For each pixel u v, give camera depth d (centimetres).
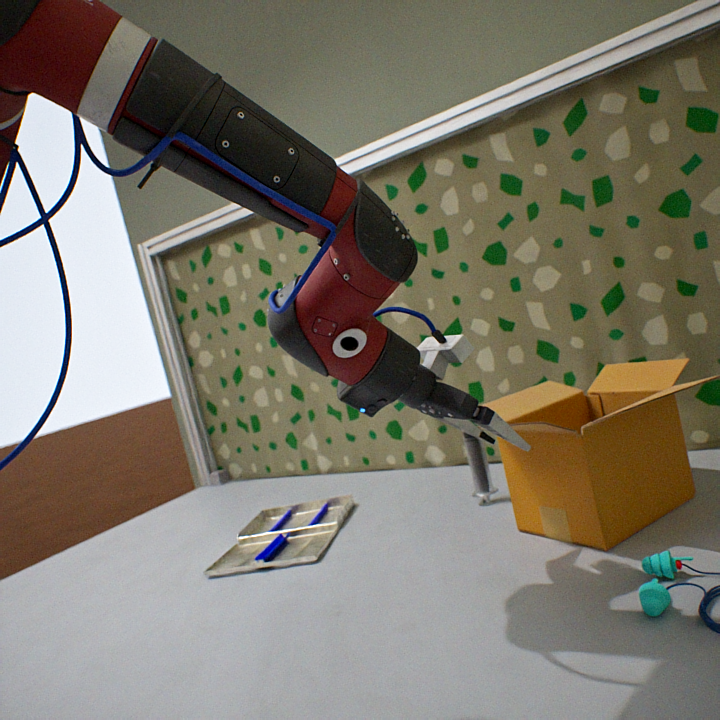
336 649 75.5
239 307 170.5
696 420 113.2
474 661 66.2
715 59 100.9
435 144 129.9
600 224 115.5
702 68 102.0
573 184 117.1
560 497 87.7
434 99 145.0
